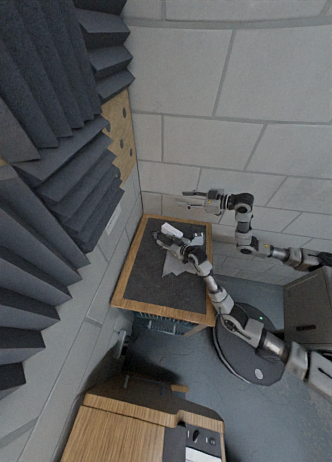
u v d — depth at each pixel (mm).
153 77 611
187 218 1195
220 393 1268
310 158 740
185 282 818
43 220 298
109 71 455
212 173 874
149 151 835
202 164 842
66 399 558
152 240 980
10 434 373
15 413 370
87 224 447
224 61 554
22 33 229
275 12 479
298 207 957
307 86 572
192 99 640
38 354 395
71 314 496
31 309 297
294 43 511
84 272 530
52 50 270
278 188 881
